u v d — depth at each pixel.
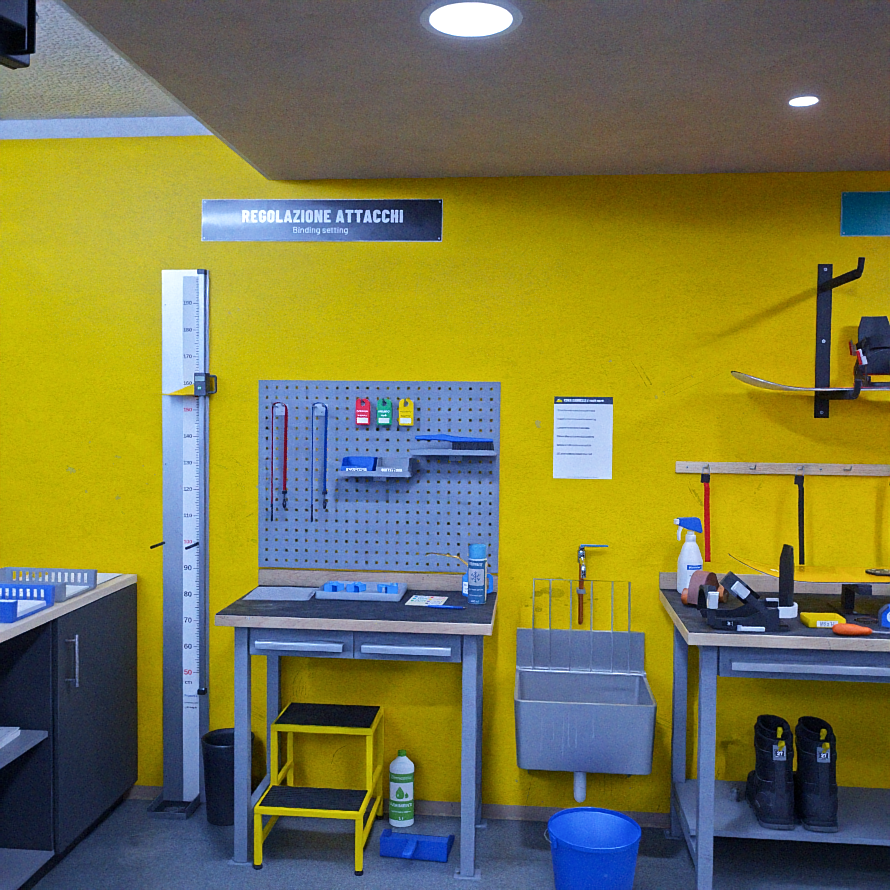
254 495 3.524
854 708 3.329
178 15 1.994
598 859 2.687
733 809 3.112
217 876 3.037
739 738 3.375
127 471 3.572
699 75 2.327
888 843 2.907
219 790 3.381
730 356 3.326
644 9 1.941
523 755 3.044
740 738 3.374
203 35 2.101
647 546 3.382
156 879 3.014
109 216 3.540
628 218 3.343
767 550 3.339
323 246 3.460
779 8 1.930
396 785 3.392
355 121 2.735
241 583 3.543
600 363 3.373
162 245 3.523
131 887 2.963
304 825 3.408
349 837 3.317
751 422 3.327
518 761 3.058
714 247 3.317
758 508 3.336
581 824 2.947
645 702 3.200
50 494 3.607
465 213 3.402
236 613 3.048
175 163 3.506
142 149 3.516
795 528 3.326
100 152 3.534
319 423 3.473
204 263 3.509
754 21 1.997
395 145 2.987
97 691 3.248
